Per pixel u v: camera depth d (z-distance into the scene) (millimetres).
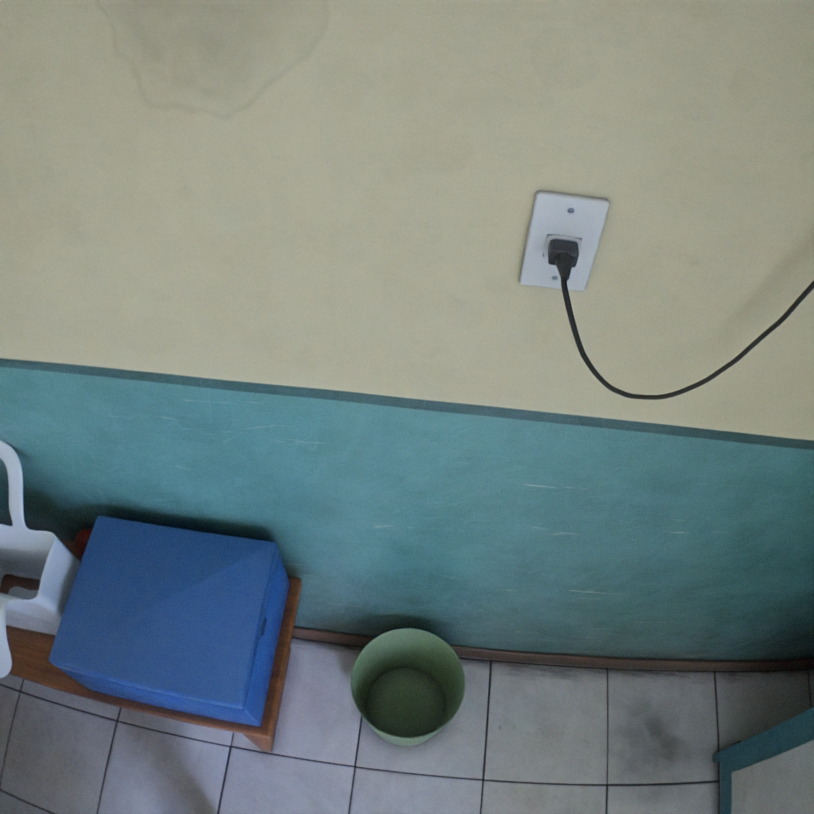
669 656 1581
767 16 418
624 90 498
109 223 663
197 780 1435
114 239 681
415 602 1409
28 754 1413
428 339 760
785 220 570
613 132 530
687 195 569
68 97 539
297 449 973
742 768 1283
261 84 527
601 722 1563
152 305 759
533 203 599
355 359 801
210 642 1042
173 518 1215
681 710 1576
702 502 978
